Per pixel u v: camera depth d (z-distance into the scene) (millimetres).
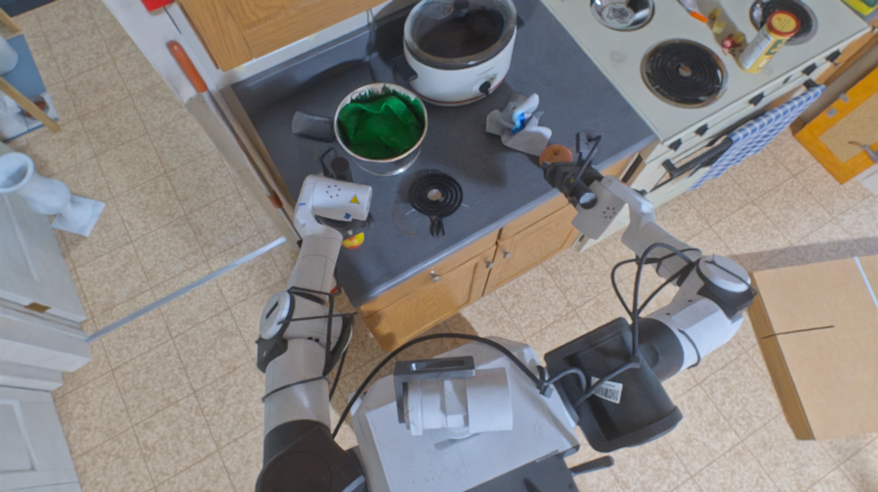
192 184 2301
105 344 2049
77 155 2350
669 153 1454
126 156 2350
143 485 1871
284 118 1346
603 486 1875
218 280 2144
